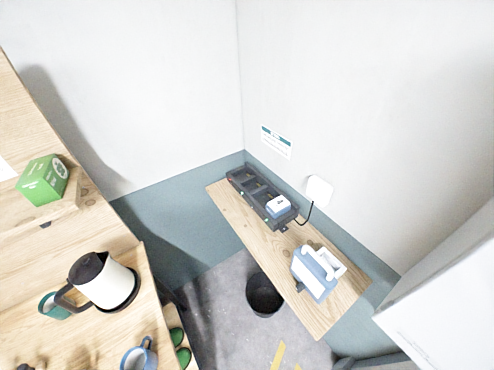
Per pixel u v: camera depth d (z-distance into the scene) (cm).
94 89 59.5
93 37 52.4
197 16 64.6
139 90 67.3
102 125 66.4
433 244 44.0
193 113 83.9
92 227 70.3
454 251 28.9
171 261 131.5
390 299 42.6
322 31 46.6
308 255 57.0
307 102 60.3
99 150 70.1
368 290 70.2
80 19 48.6
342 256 73.6
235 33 75.0
